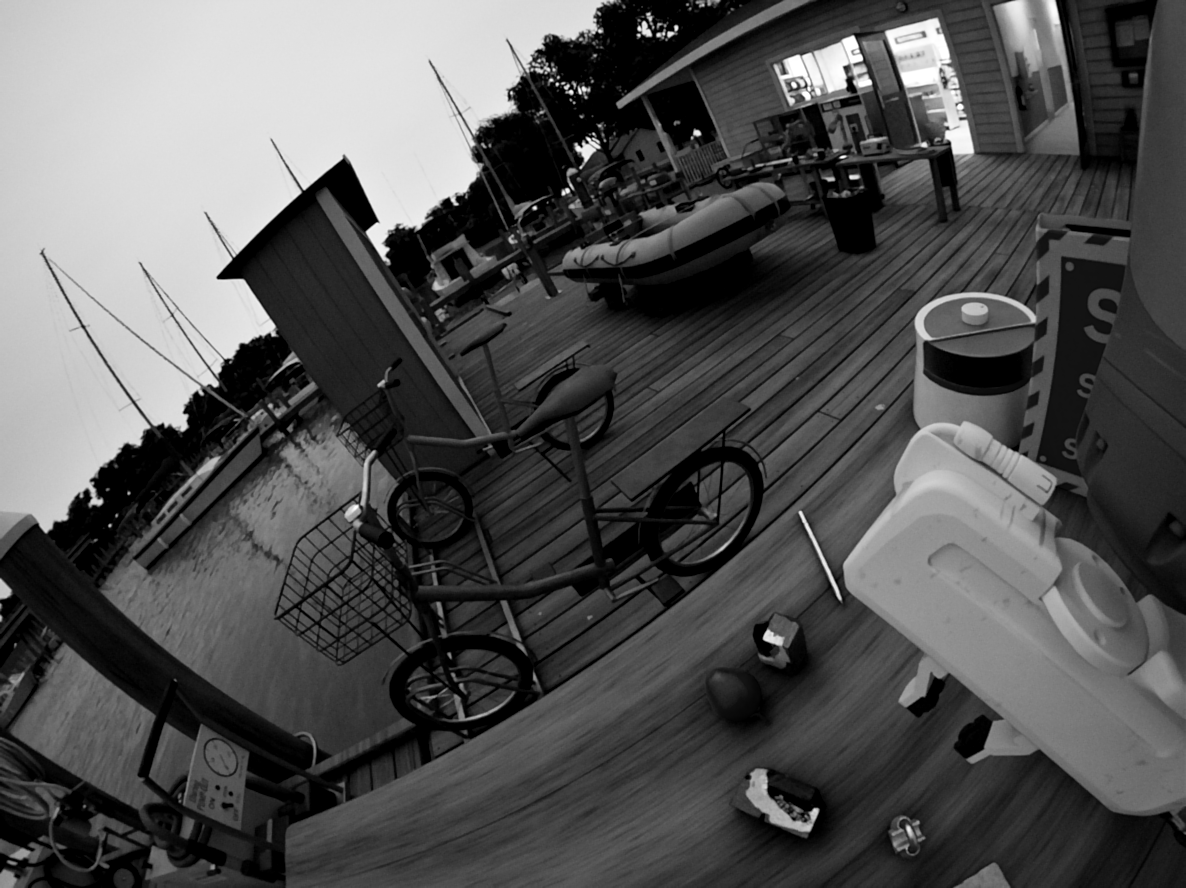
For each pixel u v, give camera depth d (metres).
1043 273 0.238
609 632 1.494
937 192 2.566
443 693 1.568
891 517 0.140
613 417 2.717
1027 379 0.347
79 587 0.911
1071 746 0.072
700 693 0.402
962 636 0.119
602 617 1.565
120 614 1.068
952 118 5.374
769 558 0.494
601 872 0.282
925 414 0.481
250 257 2.041
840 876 0.195
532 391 3.721
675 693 0.415
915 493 0.130
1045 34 3.152
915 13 3.038
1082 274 0.202
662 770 0.350
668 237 2.909
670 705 0.406
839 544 0.456
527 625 1.695
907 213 3.159
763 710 0.355
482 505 2.620
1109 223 0.173
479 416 3.671
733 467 1.867
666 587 1.260
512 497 2.533
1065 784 0.135
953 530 0.118
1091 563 0.088
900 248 2.690
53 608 0.774
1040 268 0.239
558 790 0.373
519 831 0.345
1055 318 0.248
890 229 3.038
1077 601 0.079
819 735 0.307
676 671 0.436
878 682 0.314
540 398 2.344
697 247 2.770
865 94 4.400
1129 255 0.055
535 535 2.150
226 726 1.252
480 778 0.416
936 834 0.178
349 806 0.426
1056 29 3.495
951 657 0.123
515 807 0.371
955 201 2.693
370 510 0.947
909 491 0.134
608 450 2.453
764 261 3.701
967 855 0.149
